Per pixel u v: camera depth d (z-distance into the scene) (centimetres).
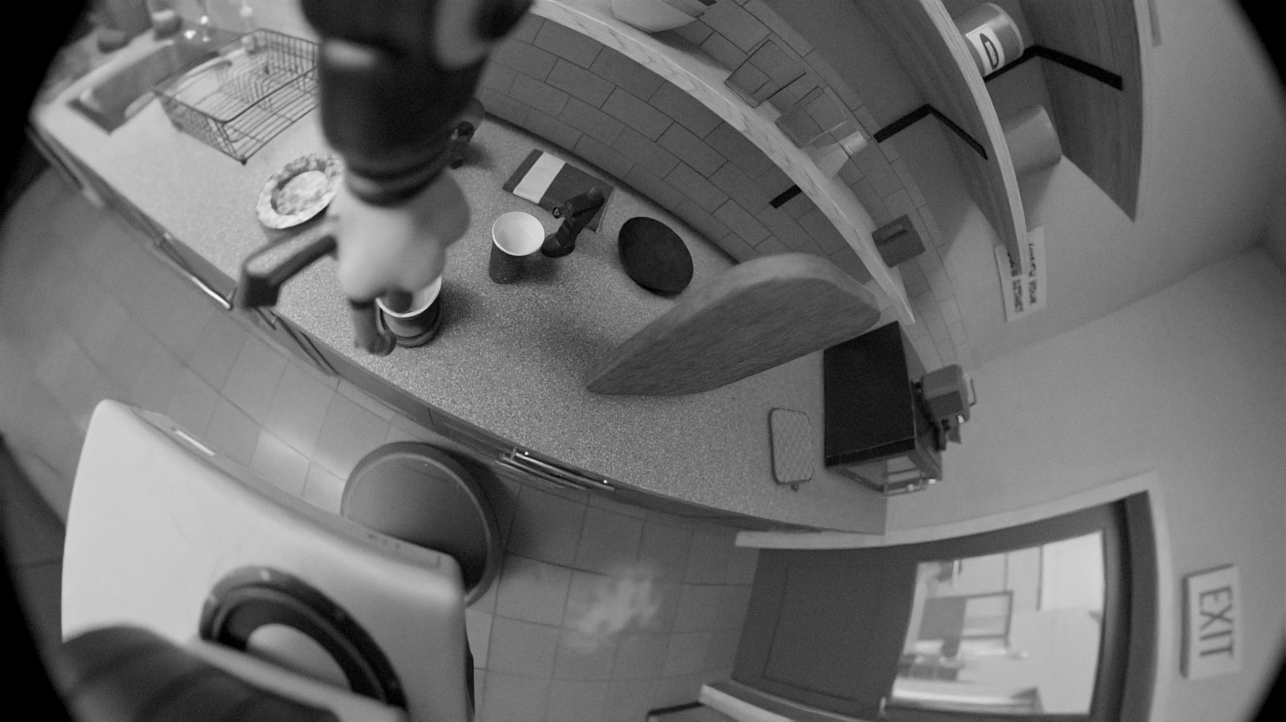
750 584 175.1
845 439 84.6
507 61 43.3
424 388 38.5
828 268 25.0
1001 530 74.2
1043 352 69.6
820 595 137.4
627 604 130.9
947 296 76.0
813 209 69.3
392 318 35.1
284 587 6.3
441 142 10.1
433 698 9.0
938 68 19.5
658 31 28.7
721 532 174.3
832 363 99.3
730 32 36.2
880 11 19.3
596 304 59.5
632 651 122.2
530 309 51.7
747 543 170.9
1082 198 25.6
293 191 25.0
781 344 40.4
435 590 12.6
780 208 72.0
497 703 77.1
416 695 8.5
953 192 49.5
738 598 166.9
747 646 150.2
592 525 135.8
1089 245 32.3
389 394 68.7
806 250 81.2
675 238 70.8
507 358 47.4
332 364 63.3
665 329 33.0
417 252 13.3
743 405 74.3
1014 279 58.2
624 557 138.9
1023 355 78.8
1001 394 85.3
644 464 56.0
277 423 62.4
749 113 34.2
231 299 24.2
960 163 39.7
